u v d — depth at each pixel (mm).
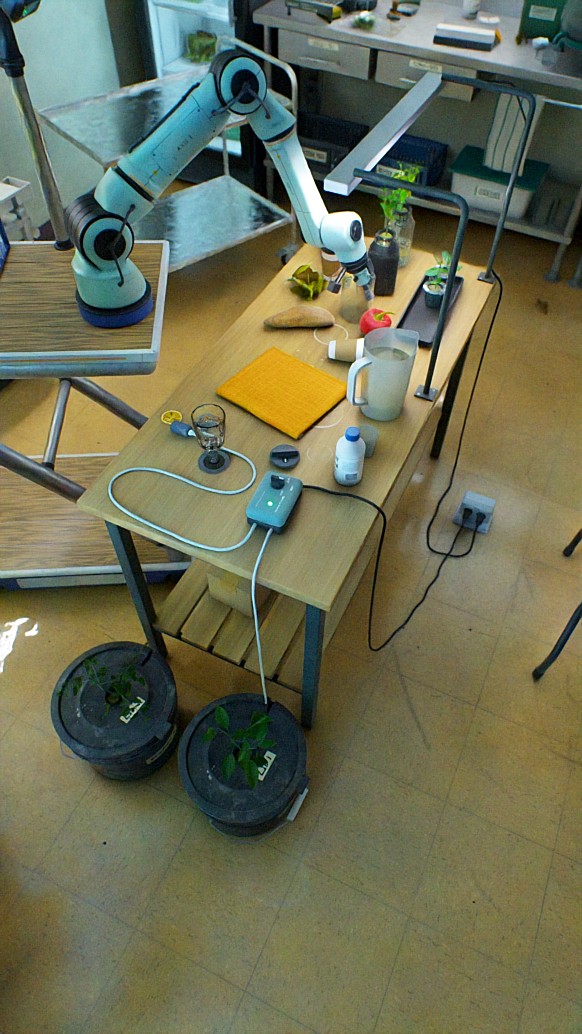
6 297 1579
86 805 1814
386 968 1621
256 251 3499
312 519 1433
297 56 3152
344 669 2089
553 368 3023
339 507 1456
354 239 1558
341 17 3099
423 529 2435
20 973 1586
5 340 1483
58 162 3336
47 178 1574
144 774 1846
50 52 3069
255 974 1602
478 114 3569
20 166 3133
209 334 3062
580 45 2758
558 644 1954
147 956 1615
